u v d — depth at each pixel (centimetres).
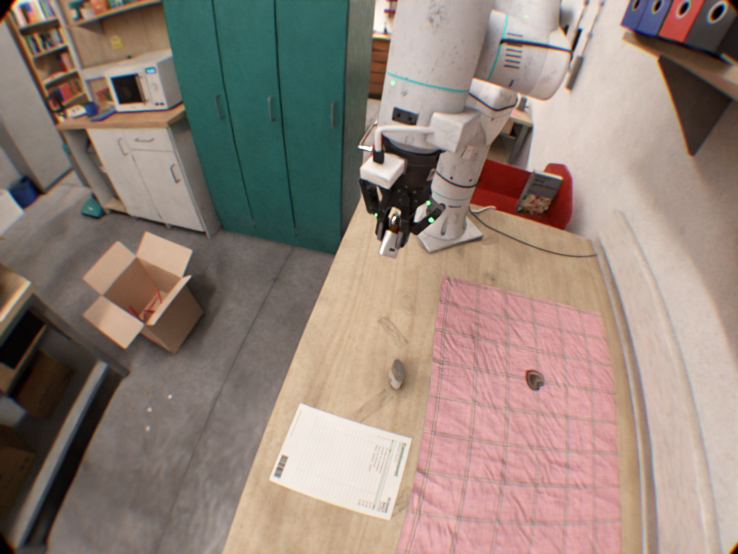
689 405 35.9
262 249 191.8
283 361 146.6
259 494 40.3
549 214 109.7
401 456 46.5
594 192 90.2
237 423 124.4
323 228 175.3
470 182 66.8
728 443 26.7
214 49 101.2
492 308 67.4
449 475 44.7
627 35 40.0
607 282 76.2
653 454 38.9
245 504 38.9
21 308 66.8
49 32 162.6
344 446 46.9
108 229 193.1
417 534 38.3
